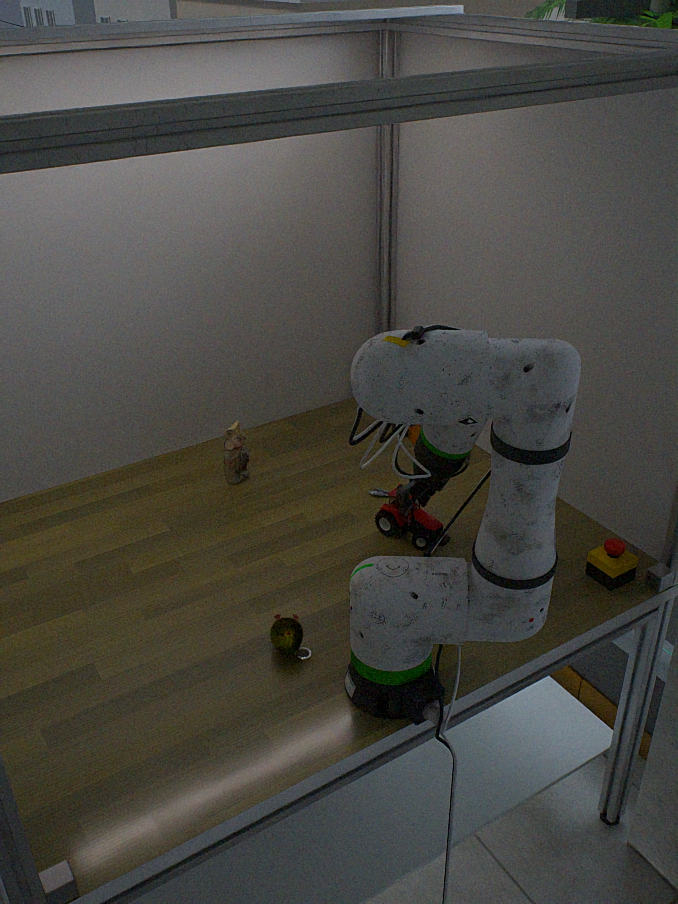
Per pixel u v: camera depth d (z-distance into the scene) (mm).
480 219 1919
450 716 1465
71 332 1890
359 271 2238
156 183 1852
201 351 2086
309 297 2189
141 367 2017
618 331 1672
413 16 1728
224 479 2043
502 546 1239
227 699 1443
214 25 1525
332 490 1996
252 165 1954
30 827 1236
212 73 1818
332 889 1678
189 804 1267
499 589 1274
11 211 1718
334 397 2372
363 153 2097
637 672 1831
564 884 1931
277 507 1938
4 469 1940
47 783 1302
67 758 1342
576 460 1874
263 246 2056
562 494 1944
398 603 1308
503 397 1086
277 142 1963
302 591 1683
